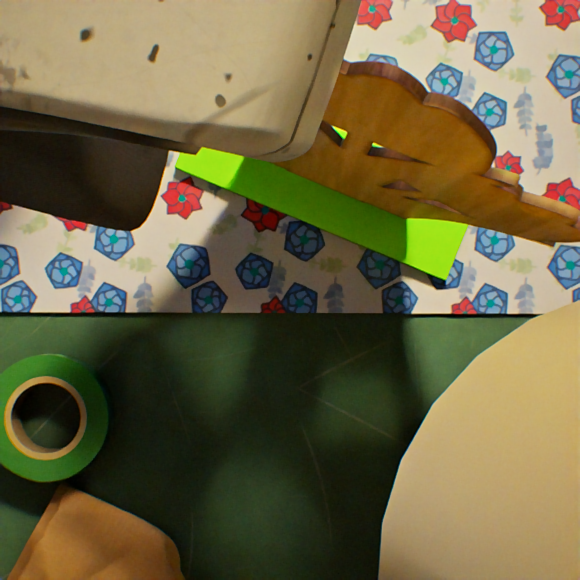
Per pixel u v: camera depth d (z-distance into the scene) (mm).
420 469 356
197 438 528
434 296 529
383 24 533
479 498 308
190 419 529
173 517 527
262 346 530
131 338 530
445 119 295
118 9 89
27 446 512
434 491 338
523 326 375
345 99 321
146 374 530
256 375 530
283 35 89
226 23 88
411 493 356
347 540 527
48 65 90
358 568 526
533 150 531
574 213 357
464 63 533
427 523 336
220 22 88
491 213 409
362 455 528
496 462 310
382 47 533
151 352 530
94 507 516
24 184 195
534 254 529
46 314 531
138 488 528
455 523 316
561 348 338
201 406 529
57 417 529
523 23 533
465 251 529
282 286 529
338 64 99
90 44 89
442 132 311
